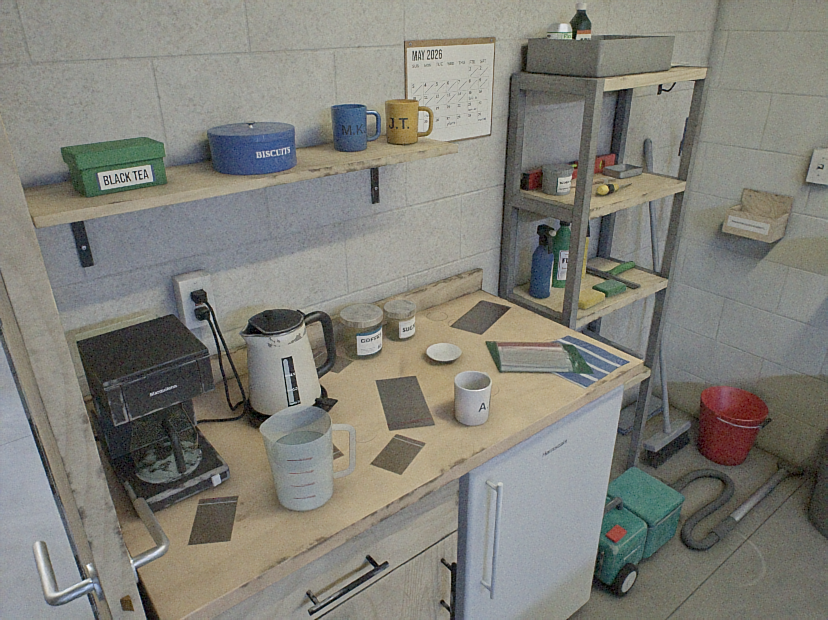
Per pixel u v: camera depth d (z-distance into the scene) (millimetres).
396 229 1684
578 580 1804
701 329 2693
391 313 1617
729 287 2541
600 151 2132
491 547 1426
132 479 1118
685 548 2145
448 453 1230
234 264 1419
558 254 2010
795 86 2155
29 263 605
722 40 2301
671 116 2332
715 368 2691
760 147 2299
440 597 1379
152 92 1190
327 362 1404
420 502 1213
